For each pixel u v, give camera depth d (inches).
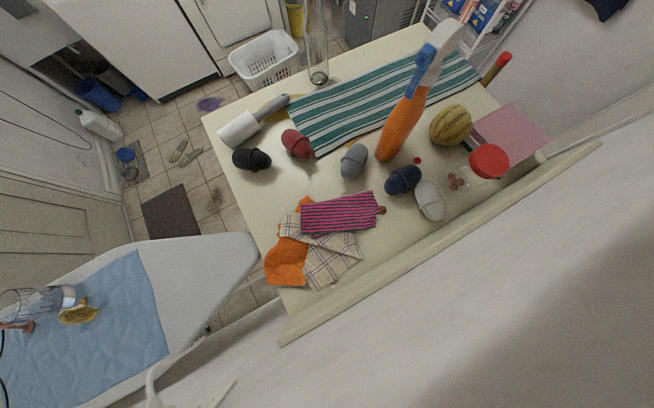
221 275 16.47
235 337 23.71
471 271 7.20
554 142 44.61
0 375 14.35
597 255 4.25
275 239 15.81
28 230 32.04
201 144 58.78
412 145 17.72
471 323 4.65
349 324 8.80
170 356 14.98
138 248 17.06
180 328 15.48
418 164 17.26
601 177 8.19
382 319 7.51
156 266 16.68
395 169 17.17
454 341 4.41
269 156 16.07
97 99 56.11
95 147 54.19
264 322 23.03
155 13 42.82
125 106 62.78
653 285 2.86
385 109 18.22
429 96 18.56
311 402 5.02
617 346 2.46
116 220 50.24
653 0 25.20
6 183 31.51
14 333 15.23
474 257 8.23
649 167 6.37
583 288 3.69
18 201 32.50
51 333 15.29
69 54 55.52
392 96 18.59
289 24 65.28
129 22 41.73
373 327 7.28
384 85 18.92
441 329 5.06
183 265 16.69
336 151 17.63
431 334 5.10
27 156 36.55
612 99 34.62
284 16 58.13
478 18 41.96
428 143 17.76
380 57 20.25
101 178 51.59
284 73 61.28
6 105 36.11
